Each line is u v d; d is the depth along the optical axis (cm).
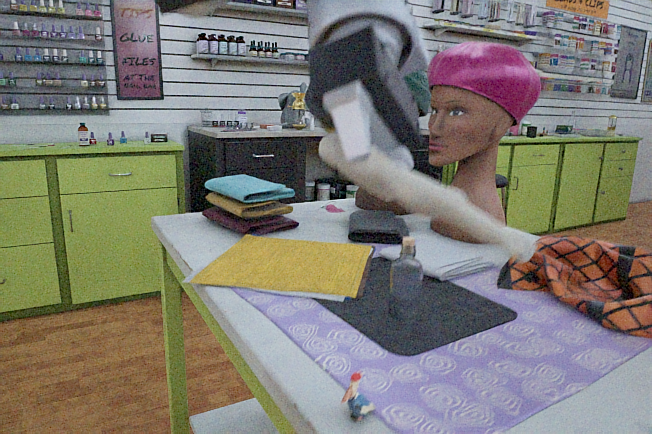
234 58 265.9
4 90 227.4
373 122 38.7
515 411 41.3
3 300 217.5
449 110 87.8
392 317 58.8
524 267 71.8
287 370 47.1
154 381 178.6
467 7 350.0
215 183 100.2
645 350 52.2
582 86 436.3
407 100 41.2
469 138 87.5
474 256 78.3
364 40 35.7
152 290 252.0
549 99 427.7
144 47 254.1
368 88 35.4
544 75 402.1
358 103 33.8
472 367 48.3
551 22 391.5
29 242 217.8
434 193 31.9
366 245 87.5
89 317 228.4
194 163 269.1
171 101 267.8
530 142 360.9
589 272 73.2
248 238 89.7
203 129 246.7
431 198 32.0
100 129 252.9
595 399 43.2
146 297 253.3
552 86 415.5
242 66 283.4
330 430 38.6
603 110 473.2
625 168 438.8
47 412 158.0
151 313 235.1
